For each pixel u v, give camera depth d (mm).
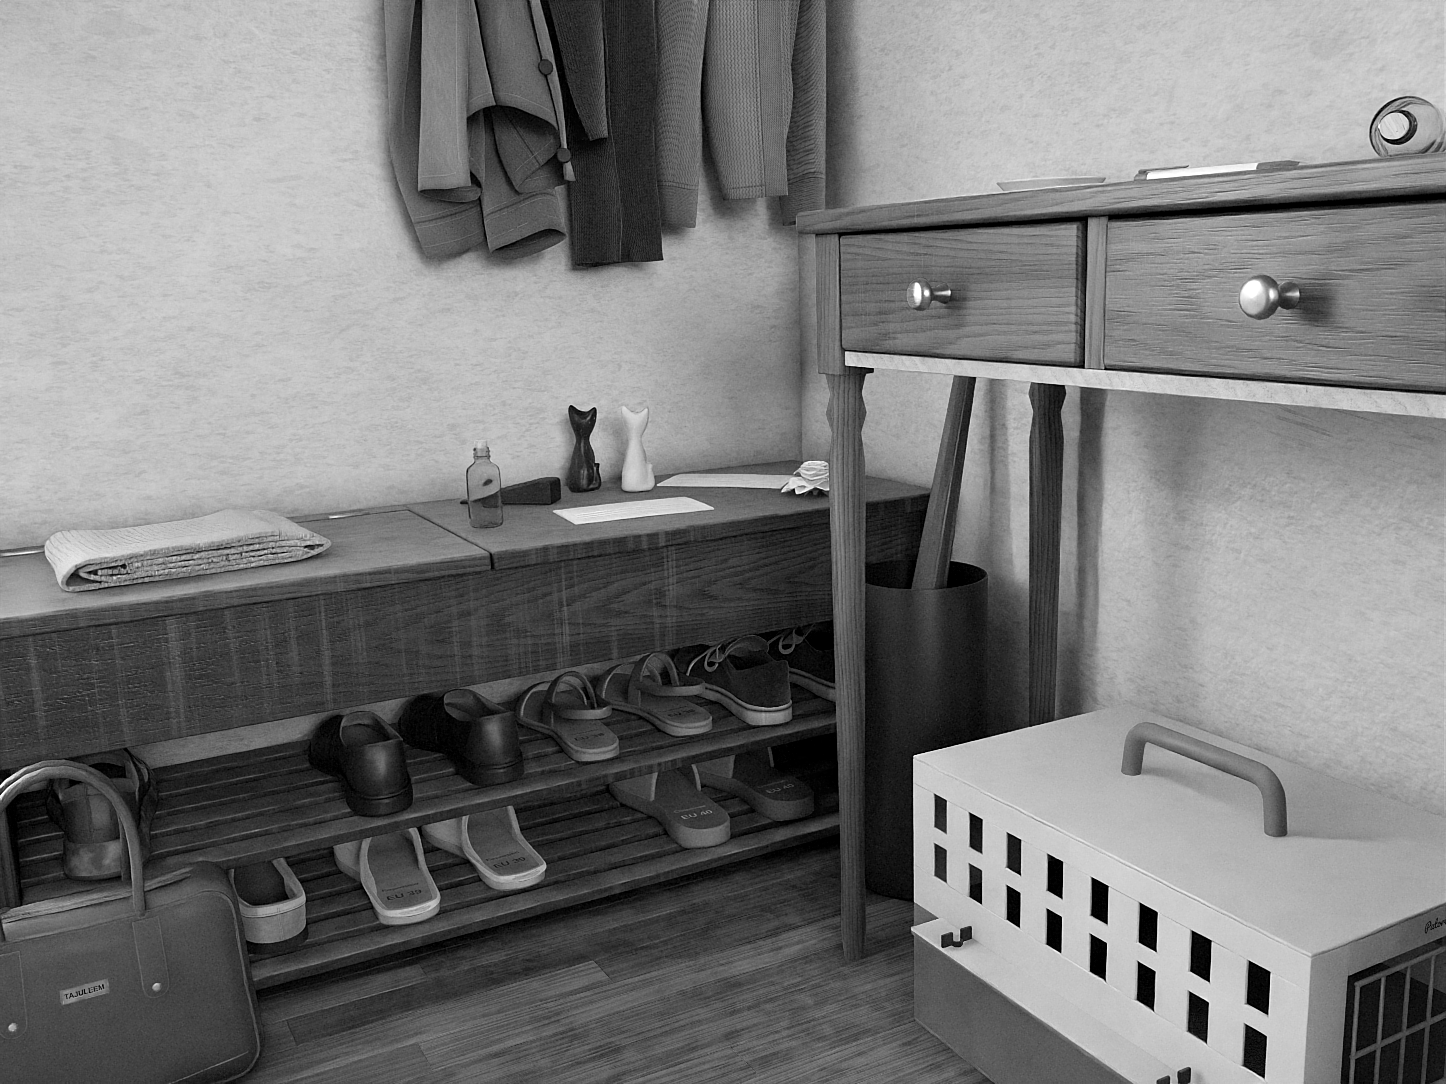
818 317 1346
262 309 1642
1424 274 776
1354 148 1171
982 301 1122
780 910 1594
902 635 1537
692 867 1649
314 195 1648
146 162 1554
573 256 1820
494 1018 1385
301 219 1646
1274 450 1285
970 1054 1274
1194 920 998
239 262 1620
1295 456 1265
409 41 1569
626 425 1772
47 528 1568
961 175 1638
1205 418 1354
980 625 1562
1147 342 968
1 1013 1148
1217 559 1364
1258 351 884
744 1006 1392
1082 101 1447
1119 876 1063
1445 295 766
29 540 1561
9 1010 1152
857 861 1449
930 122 1677
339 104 1645
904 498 1682
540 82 1582
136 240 1563
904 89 1715
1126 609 1485
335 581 1358
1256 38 1245
